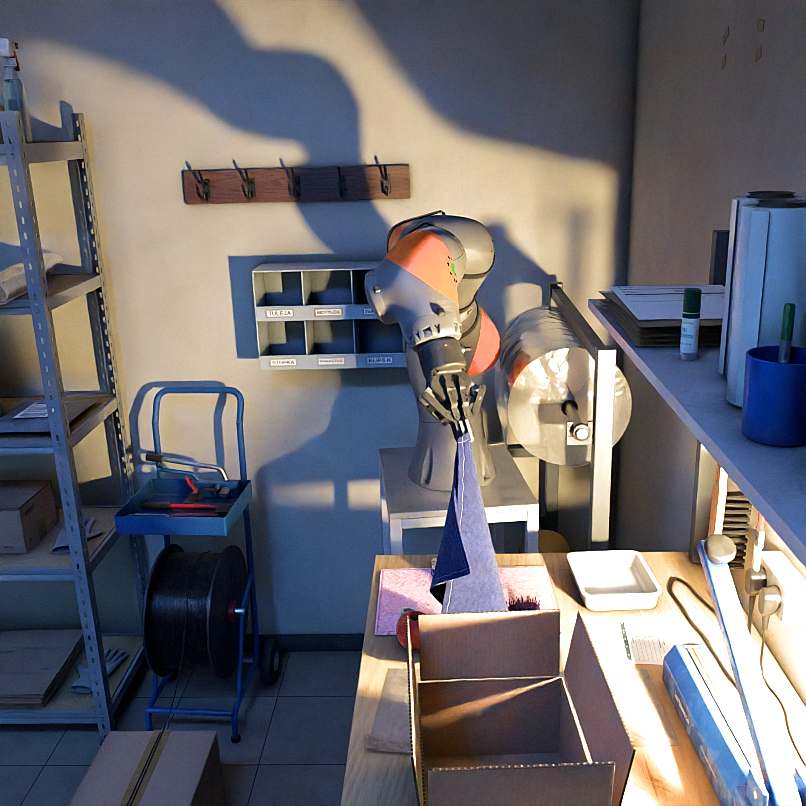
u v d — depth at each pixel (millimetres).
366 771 1324
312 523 3054
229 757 2674
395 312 1496
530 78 2595
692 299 1272
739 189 1719
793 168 1457
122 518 2573
